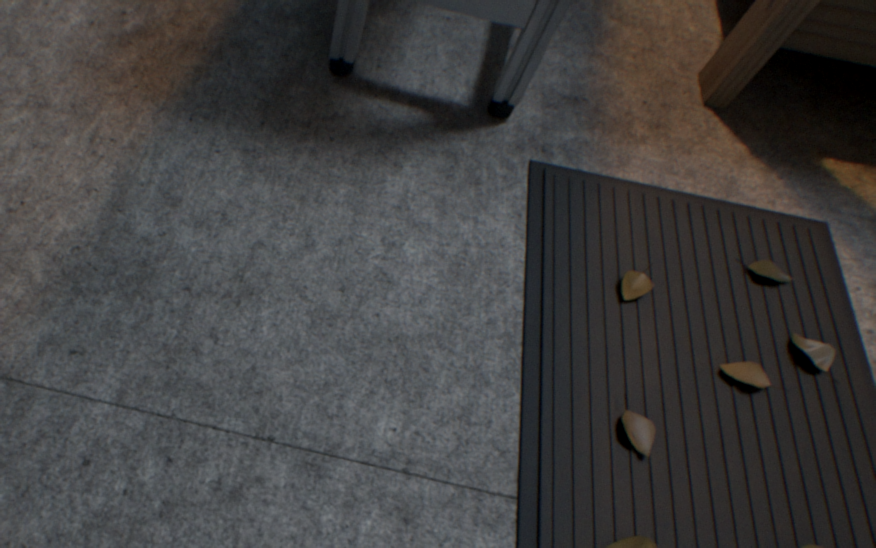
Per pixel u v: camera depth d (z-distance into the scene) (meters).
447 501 0.499
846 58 0.716
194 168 0.658
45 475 0.483
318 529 0.479
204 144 0.677
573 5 0.871
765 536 0.495
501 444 0.527
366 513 0.488
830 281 0.637
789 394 0.562
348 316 0.580
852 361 0.589
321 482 0.498
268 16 0.802
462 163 0.695
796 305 0.618
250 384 0.537
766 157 0.741
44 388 0.521
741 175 0.722
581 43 0.827
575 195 0.670
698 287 0.619
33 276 0.574
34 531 0.461
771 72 0.828
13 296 0.561
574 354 0.565
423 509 0.494
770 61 0.841
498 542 0.485
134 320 0.559
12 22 0.754
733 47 0.744
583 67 0.801
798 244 0.658
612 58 0.816
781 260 0.647
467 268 0.620
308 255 0.612
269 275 0.596
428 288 0.604
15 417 0.504
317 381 0.543
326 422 0.525
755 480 0.519
